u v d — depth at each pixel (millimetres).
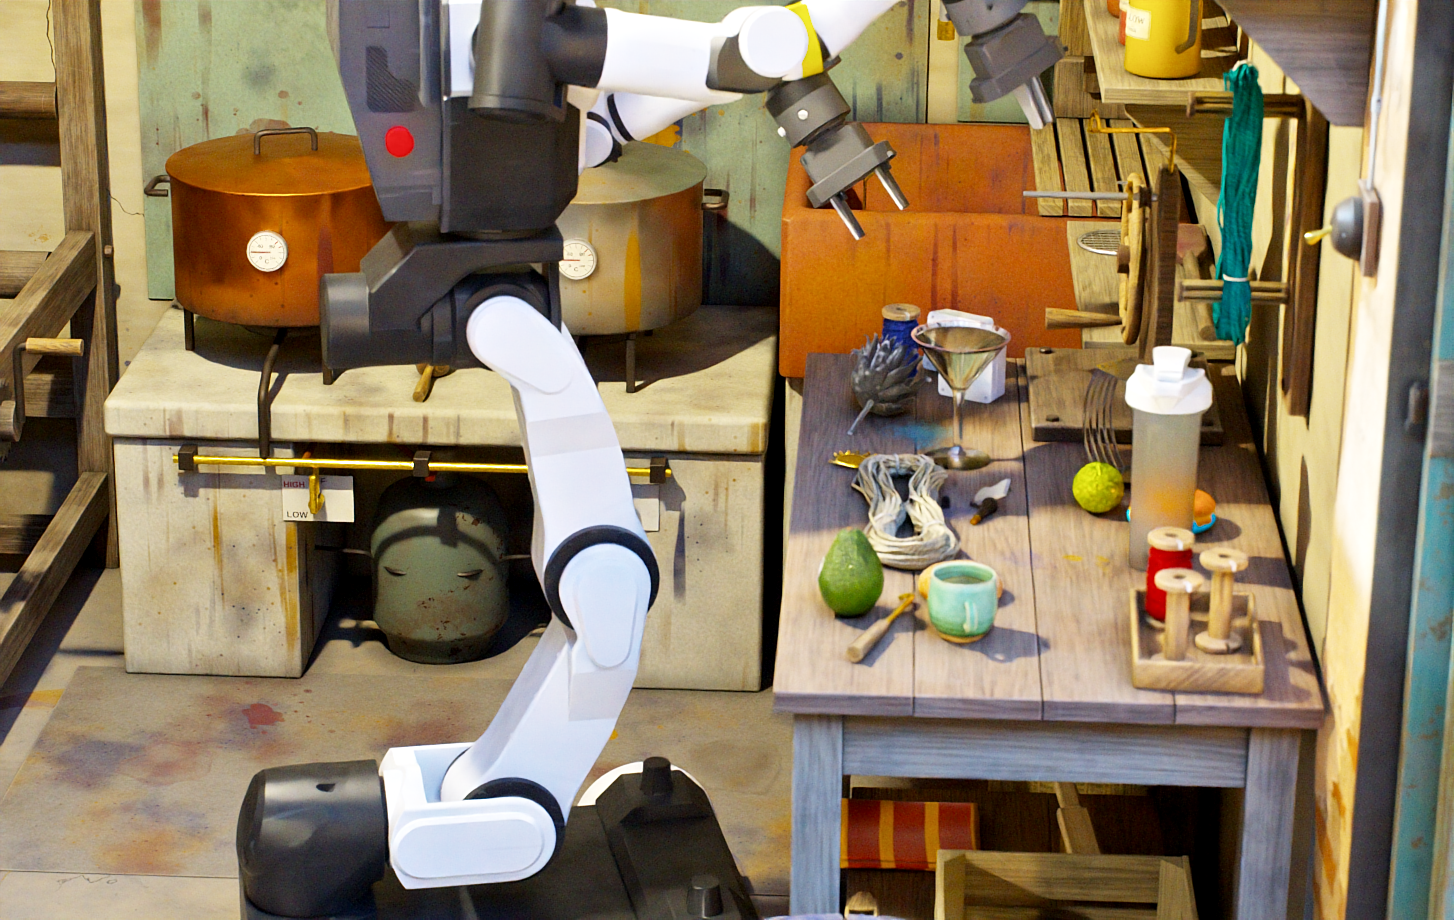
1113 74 4542
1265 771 3547
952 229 5206
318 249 5342
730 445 5322
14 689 5458
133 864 4897
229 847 4950
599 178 5353
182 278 5436
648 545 4295
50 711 5382
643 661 5467
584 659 4290
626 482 4264
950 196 5727
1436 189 3159
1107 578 3814
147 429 5356
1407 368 3217
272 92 5765
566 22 3850
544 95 3850
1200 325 4605
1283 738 3534
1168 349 3807
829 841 3596
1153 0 4485
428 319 4143
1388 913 3392
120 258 5881
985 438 4232
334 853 4328
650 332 5676
